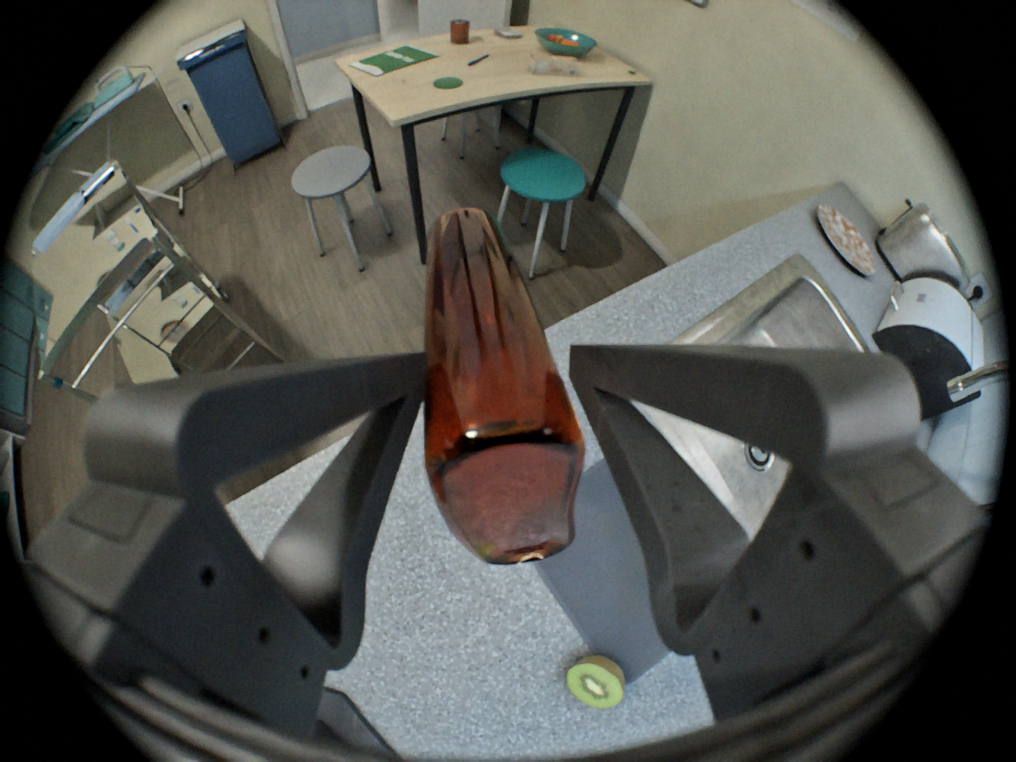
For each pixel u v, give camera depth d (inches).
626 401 3.11
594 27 43.81
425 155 71.31
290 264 58.70
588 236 65.47
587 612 12.20
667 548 2.00
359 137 73.35
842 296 19.99
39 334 16.50
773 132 32.60
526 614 12.15
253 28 46.50
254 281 57.02
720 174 44.07
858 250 22.57
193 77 41.13
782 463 21.95
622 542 13.25
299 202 64.46
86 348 49.10
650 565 2.22
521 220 65.51
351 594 2.05
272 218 62.64
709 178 46.23
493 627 11.89
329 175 43.75
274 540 2.10
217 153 68.67
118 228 20.85
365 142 54.44
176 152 59.92
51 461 39.56
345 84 84.81
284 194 65.28
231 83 48.15
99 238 20.42
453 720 10.34
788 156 32.81
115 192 22.77
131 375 32.38
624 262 63.95
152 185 61.67
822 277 20.33
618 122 50.90
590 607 12.28
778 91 28.20
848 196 26.91
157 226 61.47
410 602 12.00
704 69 34.79
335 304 56.31
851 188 27.28
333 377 1.99
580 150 67.58
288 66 60.55
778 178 36.03
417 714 10.31
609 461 2.96
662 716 10.57
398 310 56.67
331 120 76.38
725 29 27.79
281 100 68.11
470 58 39.57
